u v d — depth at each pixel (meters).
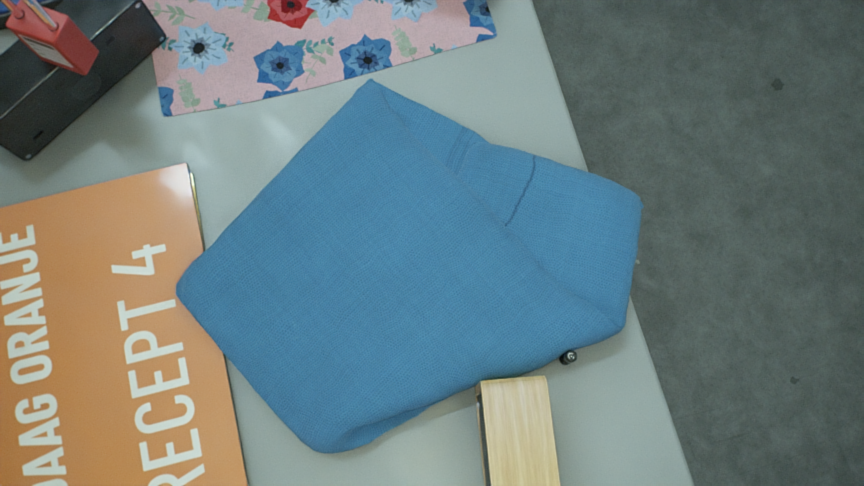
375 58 0.571
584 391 0.507
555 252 0.517
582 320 0.484
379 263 0.507
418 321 0.493
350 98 0.548
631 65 1.554
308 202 0.523
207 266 0.512
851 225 1.462
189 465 0.494
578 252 0.514
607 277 0.504
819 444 1.361
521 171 0.524
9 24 0.467
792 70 1.546
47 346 0.514
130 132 0.560
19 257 0.531
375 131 0.534
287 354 0.502
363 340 0.494
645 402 0.505
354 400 0.477
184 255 0.529
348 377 0.485
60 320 0.519
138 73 0.572
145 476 0.492
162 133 0.559
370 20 0.579
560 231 0.520
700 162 1.499
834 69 1.546
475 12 0.579
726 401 1.383
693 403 1.383
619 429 0.501
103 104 0.566
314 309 0.511
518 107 0.560
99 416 0.502
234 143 0.556
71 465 0.495
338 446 0.484
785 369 1.395
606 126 1.522
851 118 1.518
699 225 1.467
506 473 0.427
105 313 0.520
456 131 0.548
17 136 0.526
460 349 0.485
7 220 0.538
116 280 0.525
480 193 0.519
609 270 0.505
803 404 1.379
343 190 0.526
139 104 0.565
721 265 1.446
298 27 0.578
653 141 1.512
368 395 0.477
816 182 1.485
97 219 0.537
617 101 1.535
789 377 1.392
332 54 0.572
